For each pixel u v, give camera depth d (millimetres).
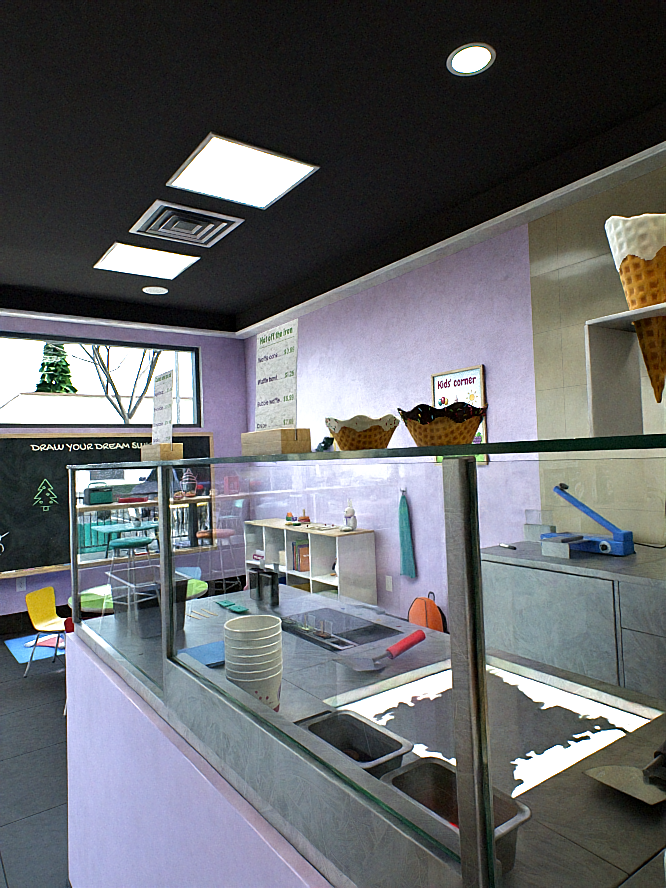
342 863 696
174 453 1497
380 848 639
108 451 5591
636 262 507
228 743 946
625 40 2282
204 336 6229
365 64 2346
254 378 6314
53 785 2628
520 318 3549
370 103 2601
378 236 4158
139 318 5661
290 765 790
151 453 1528
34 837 2271
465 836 540
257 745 866
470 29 2181
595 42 2284
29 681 3916
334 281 4785
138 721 1265
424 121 2757
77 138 2797
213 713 992
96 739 1555
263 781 852
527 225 3501
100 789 1525
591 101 2663
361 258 4495
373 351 4679
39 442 5256
